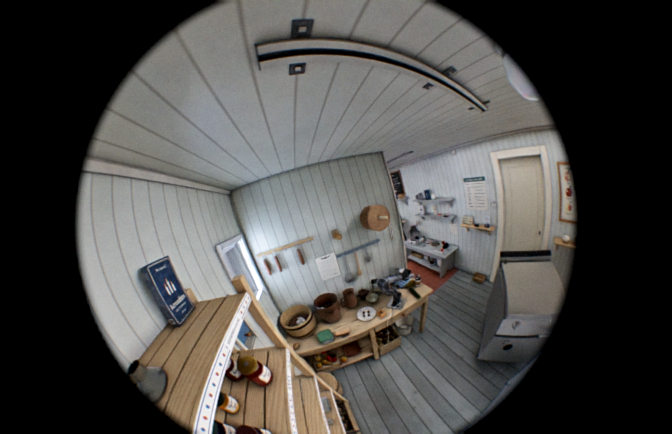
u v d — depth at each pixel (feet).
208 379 0.282
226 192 3.388
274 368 1.115
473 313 3.446
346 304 4.359
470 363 1.623
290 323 3.904
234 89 0.688
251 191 3.820
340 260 4.627
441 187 6.755
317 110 1.470
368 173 4.494
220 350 0.527
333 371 3.795
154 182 0.984
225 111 0.895
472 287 4.736
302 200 4.165
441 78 0.716
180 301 0.846
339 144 2.989
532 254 1.339
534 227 1.659
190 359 0.368
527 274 1.211
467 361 1.785
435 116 1.870
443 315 4.413
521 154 1.523
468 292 4.647
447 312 4.429
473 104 1.032
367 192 4.558
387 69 0.796
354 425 1.149
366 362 3.868
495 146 2.676
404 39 0.359
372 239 4.787
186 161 1.267
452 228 6.726
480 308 3.382
